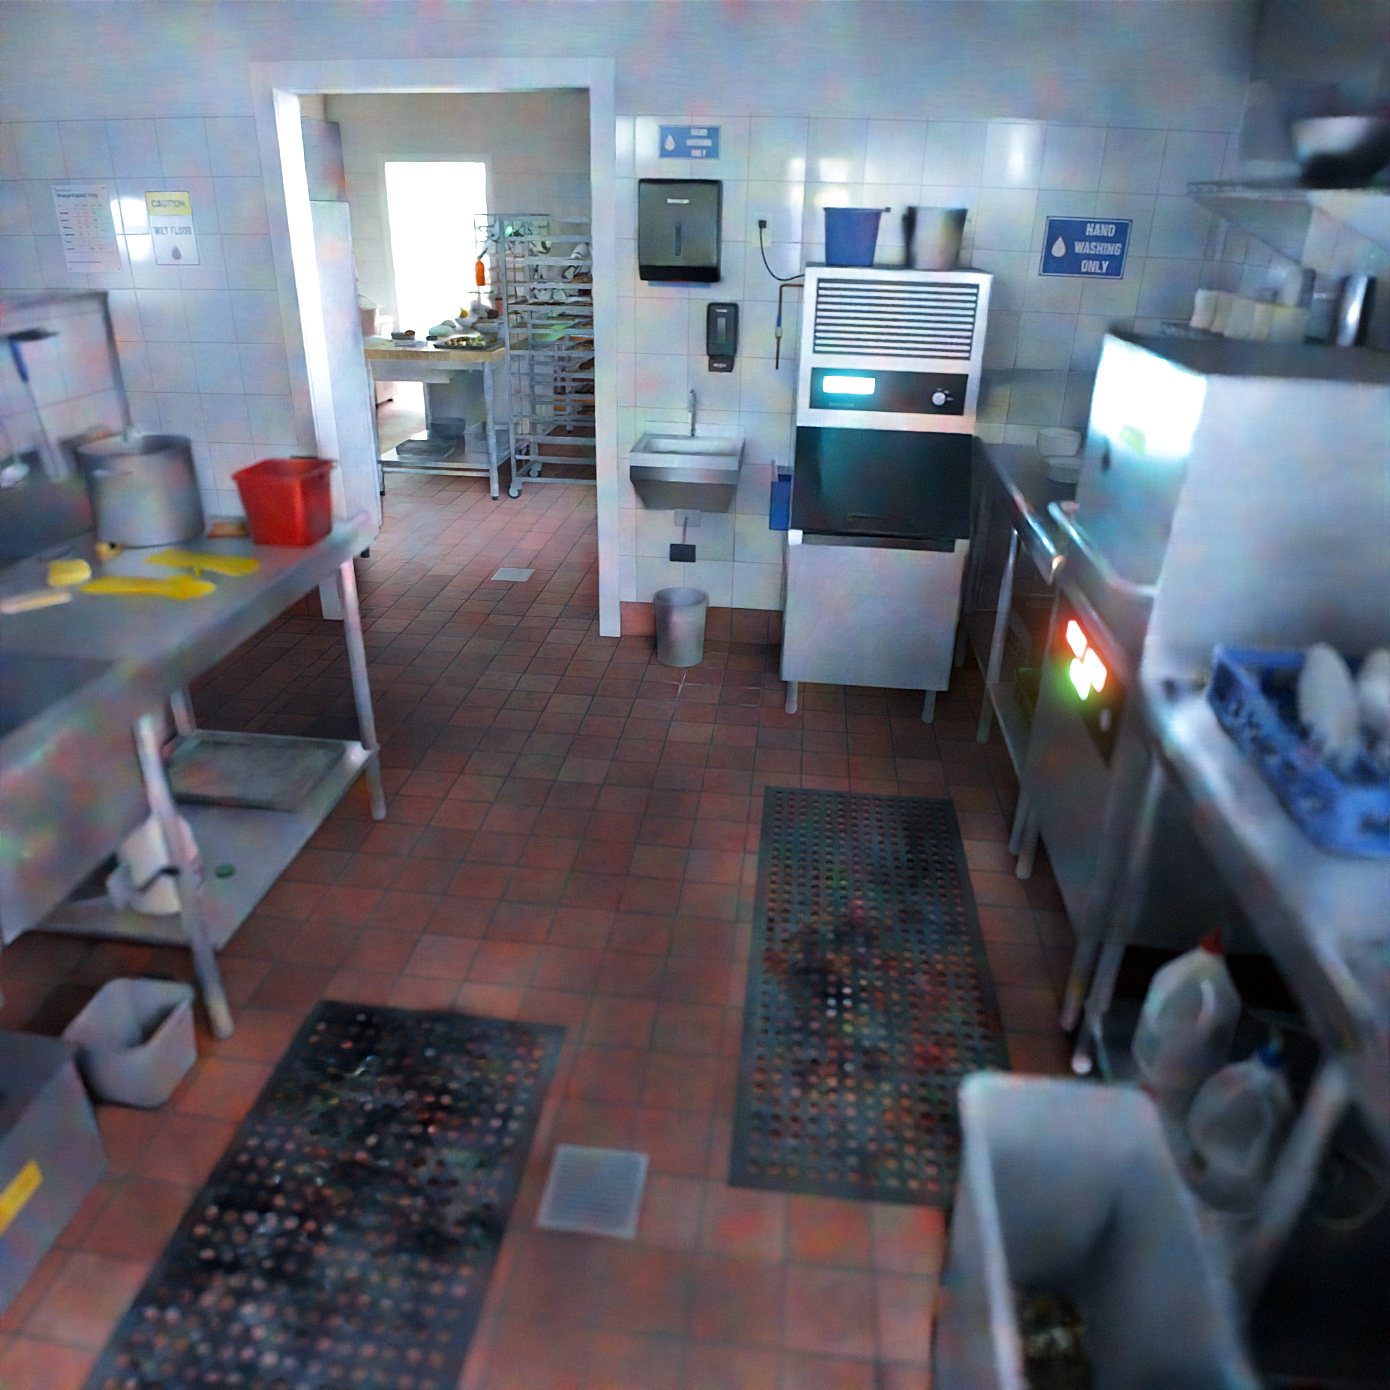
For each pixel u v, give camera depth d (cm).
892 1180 191.5
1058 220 344.9
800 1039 223.6
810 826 301.5
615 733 353.4
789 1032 225.5
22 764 147.8
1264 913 127.8
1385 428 162.4
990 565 402.1
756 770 332.6
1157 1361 124.2
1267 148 304.3
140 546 244.6
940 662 350.0
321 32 343.7
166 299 390.9
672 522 408.9
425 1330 162.9
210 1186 185.5
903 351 326.5
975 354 325.0
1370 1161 174.3
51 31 351.7
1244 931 208.0
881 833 298.9
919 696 385.7
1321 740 150.1
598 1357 159.8
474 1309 166.1
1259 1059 157.4
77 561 228.8
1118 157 334.5
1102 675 206.7
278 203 369.0
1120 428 206.5
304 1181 187.2
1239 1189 161.1
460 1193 186.1
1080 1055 214.0
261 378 401.0
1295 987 118.5
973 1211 132.6
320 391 406.6
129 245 383.1
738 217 356.4
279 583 221.4
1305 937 117.6
